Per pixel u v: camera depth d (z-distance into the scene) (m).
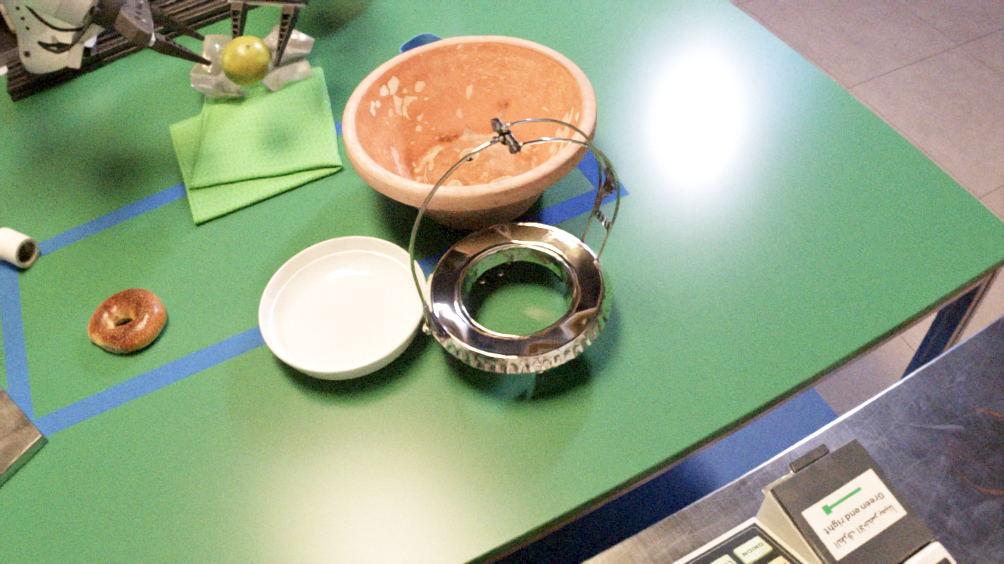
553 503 0.802
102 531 0.801
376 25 1.381
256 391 0.908
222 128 1.200
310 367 0.906
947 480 0.755
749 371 0.886
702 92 1.207
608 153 1.128
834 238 1.004
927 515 0.734
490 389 0.893
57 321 0.993
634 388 0.883
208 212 1.092
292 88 1.251
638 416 0.860
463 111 1.137
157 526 0.804
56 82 1.351
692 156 1.115
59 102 1.317
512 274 0.997
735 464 1.504
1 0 1.230
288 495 0.823
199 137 1.197
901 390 0.827
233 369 0.930
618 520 1.450
